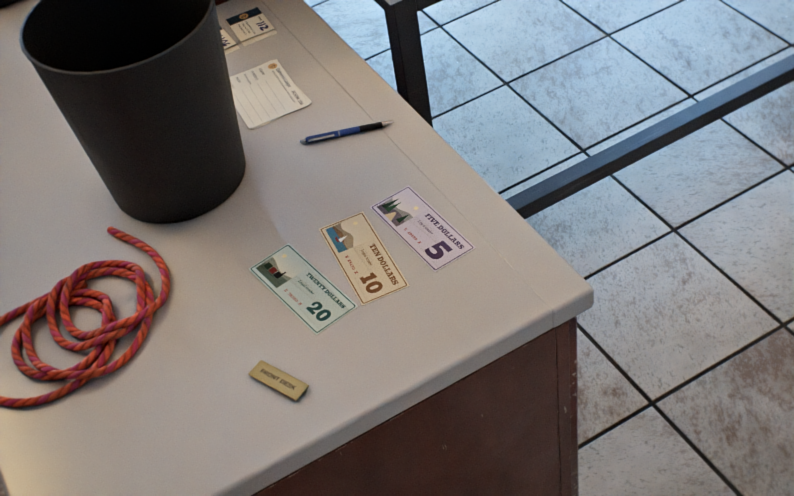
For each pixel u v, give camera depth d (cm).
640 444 200.4
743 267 226.9
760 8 288.7
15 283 143.8
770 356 210.4
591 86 274.7
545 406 142.5
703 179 246.5
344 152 154.0
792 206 237.3
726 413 202.7
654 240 235.6
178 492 117.8
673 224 238.0
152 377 129.6
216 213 148.4
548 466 153.7
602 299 225.6
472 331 128.3
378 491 133.8
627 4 297.5
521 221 140.0
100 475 120.7
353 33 304.2
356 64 168.3
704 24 286.9
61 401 128.8
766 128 255.7
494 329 128.1
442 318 130.3
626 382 210.4
